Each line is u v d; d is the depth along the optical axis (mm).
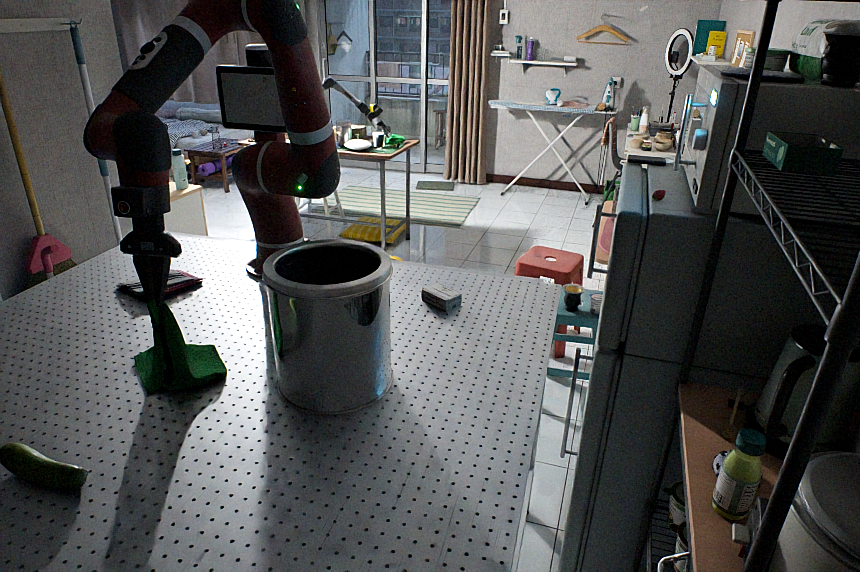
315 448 997
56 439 1000
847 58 1006
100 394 1121
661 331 1266
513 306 1494
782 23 2501
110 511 859
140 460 959
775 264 1134
